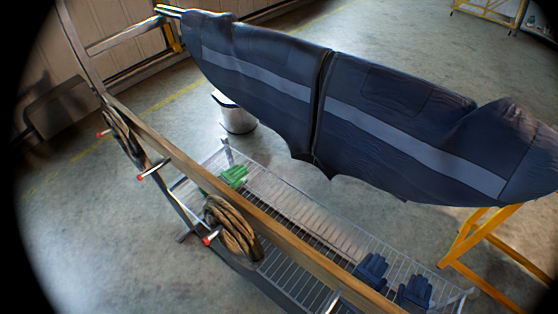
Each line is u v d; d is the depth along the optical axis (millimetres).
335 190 1749
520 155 364
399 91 451
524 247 1424
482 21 4221
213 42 662
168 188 1212
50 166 1899
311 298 1287
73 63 2103
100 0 2031
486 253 1419
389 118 471
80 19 1968
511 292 1248
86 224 1556
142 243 1484
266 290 1314
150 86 2669
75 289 1264
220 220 479
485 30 3902
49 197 1689
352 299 421
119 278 1333
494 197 410
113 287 1296
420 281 900
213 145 2050
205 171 547
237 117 1984
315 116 622
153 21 798
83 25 2018
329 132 609
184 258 1430
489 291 1153
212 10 3079
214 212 460
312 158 742
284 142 2069
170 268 1388
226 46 643
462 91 2588
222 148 1403
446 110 416
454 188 449
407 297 859
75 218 1582
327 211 1639
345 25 3769
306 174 1845
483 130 391
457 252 1195
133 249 1456
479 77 2803
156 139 616
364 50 3188
